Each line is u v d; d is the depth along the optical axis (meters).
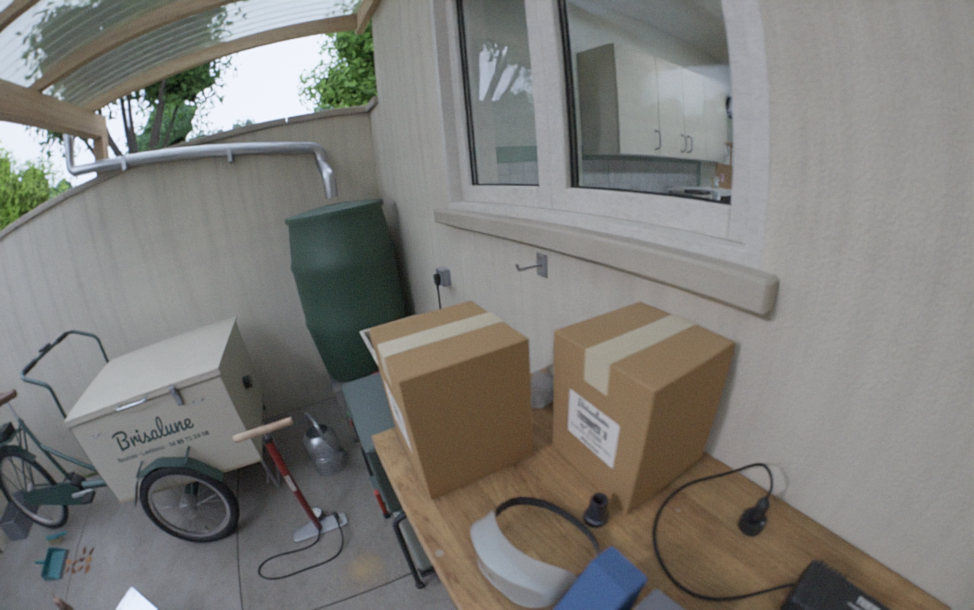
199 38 1.044
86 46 0.484
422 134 1.278
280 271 1.926
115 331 1.416
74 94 0.692
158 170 1.326
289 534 1.334
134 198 1.289
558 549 0.448
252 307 1.896
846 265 0.304
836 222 0.301
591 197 0.725
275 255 1.880
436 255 1.496
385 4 1.242
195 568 1.062
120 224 1.280
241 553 1.196
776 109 0.317
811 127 0.286
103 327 1.358
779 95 0.304
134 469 1.022
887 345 0.269
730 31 0.342
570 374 0.534
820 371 0.364
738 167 0.432
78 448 1.334
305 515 1.444
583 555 0.434
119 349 1.454
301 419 2.137
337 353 1.738
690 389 0.430
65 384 1.229
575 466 0.589
